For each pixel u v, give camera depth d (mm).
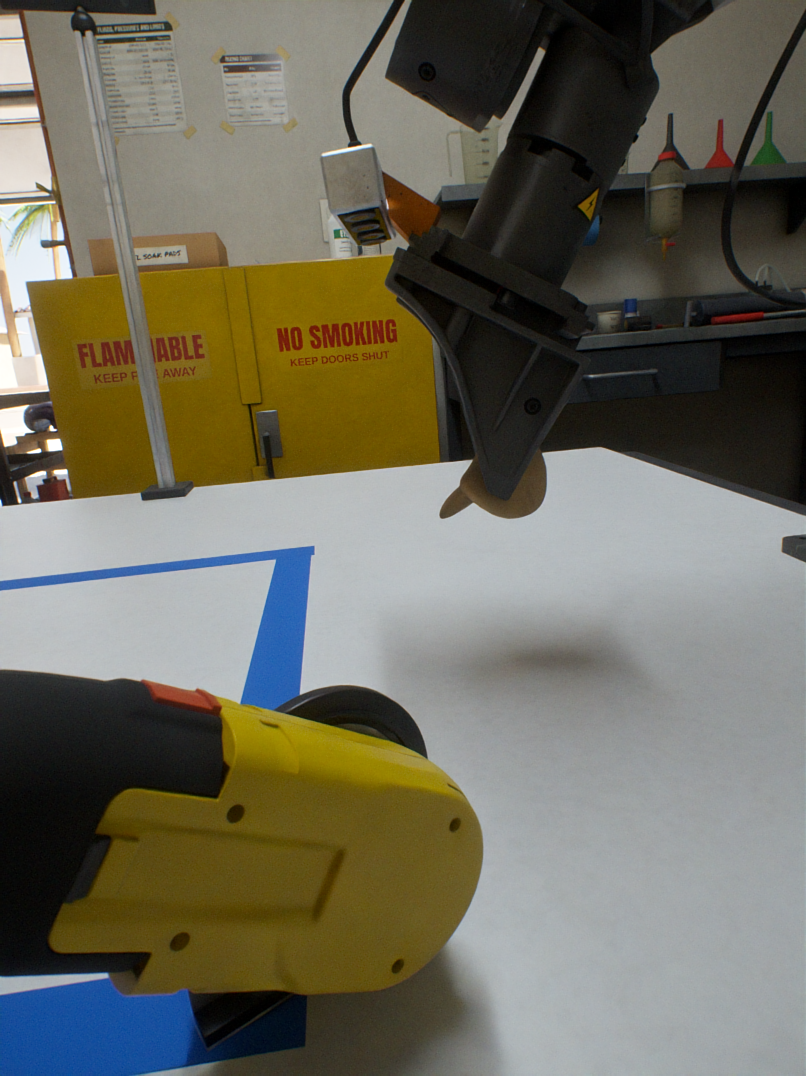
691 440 2276
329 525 716
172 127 1882
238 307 1555
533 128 315
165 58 1837
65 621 500
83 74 812
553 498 753
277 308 1568
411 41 296
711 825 244
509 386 333
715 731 300
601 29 305
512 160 321
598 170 318
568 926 207
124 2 805
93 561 654
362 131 1932
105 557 665
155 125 1876
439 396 2153
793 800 253
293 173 1943
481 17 290
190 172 1916
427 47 297
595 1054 170
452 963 198
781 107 2026
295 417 1638
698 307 1639
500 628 425
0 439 2999
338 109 1911
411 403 1657
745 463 2318
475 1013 183
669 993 184
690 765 278
